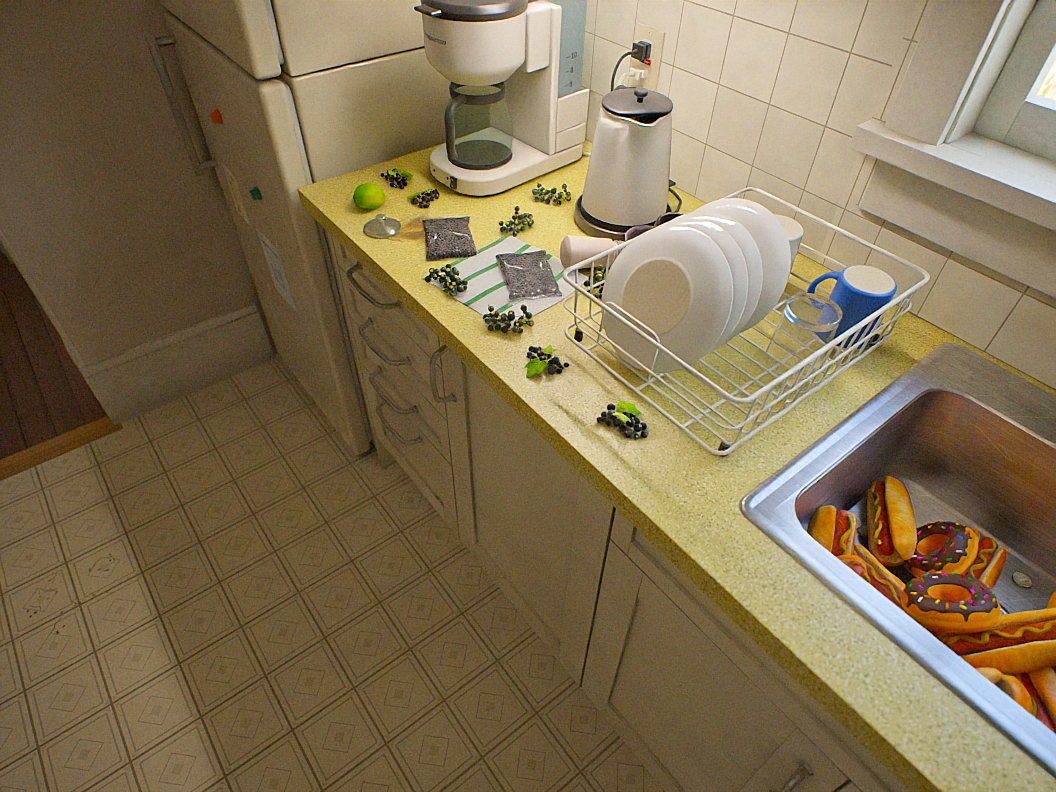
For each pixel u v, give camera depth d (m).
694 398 0.909
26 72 1.459
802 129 1.062
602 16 1.290
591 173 1.152
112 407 2.024
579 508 1.002
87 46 1.499
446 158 1.316
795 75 1.033
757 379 0.909
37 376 2.219
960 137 0.927
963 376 0.944
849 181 1.037
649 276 0.881
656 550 0.886
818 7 0.961
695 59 1.165
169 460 1.974
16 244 1.636
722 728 0.957
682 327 0.850
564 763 1.408
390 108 1.370
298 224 1.394
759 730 0.874
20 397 2.150
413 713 1.476
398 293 1.109
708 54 1.140
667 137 1.092
